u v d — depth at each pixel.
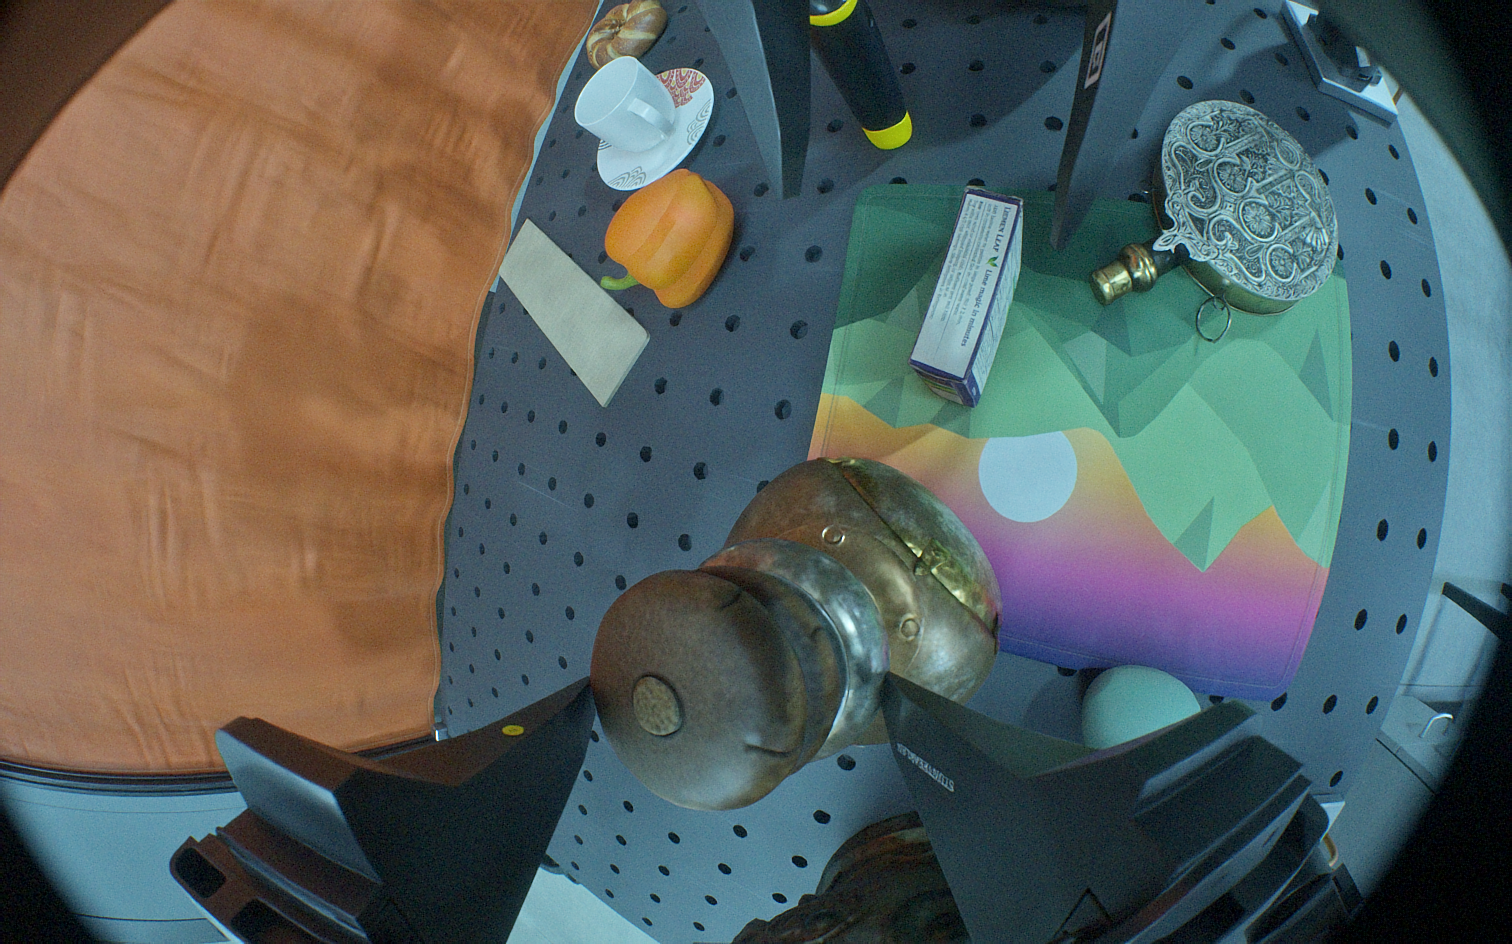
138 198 0.183
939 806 0.067
